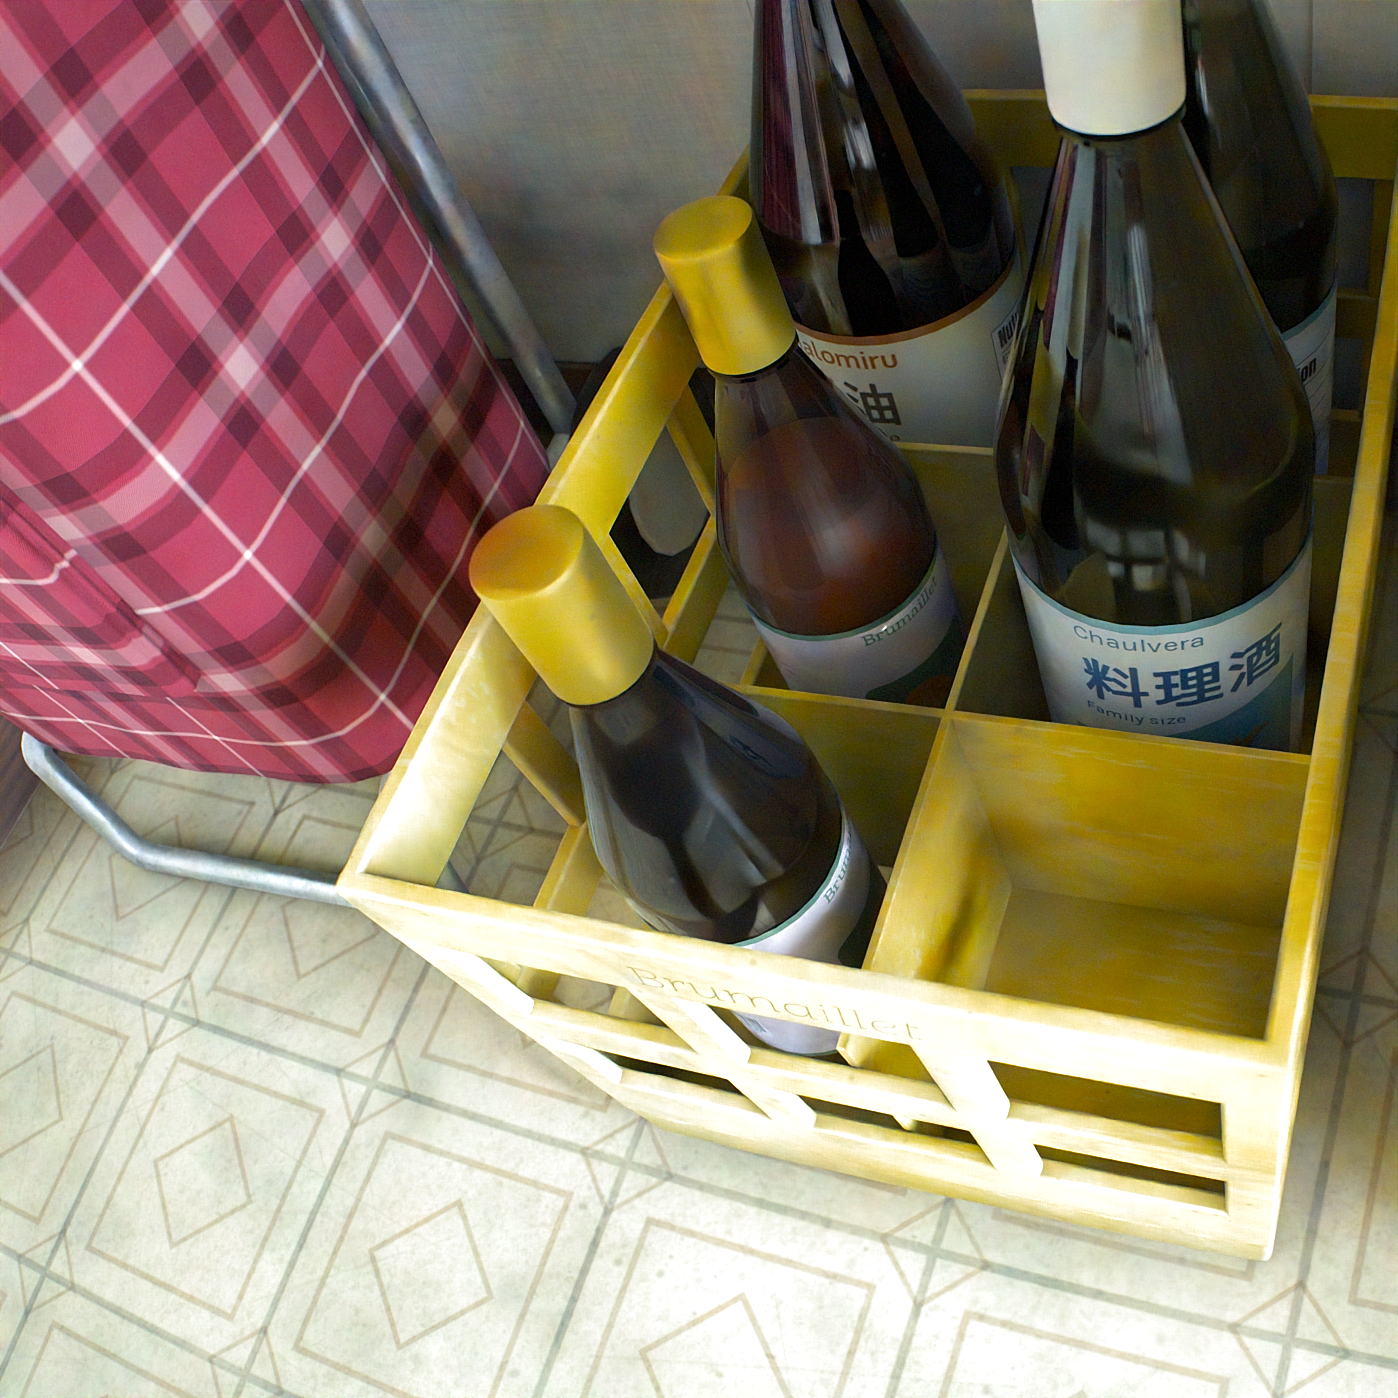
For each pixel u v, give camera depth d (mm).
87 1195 599
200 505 426
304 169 441
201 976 655
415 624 553
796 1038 498
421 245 521
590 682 333
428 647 563
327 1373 539
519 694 426
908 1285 529
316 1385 537
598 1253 553
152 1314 563
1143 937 553
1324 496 494
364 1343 545
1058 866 543
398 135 505
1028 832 522
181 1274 571
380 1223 572
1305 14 468
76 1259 582
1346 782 580
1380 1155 528
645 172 621
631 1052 445
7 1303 574
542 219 666
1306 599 447
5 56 316
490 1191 573
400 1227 570
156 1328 559
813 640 482
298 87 433
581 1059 479
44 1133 620
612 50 559
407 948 645
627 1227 557
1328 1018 560
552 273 701
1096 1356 504
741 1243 547
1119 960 550
